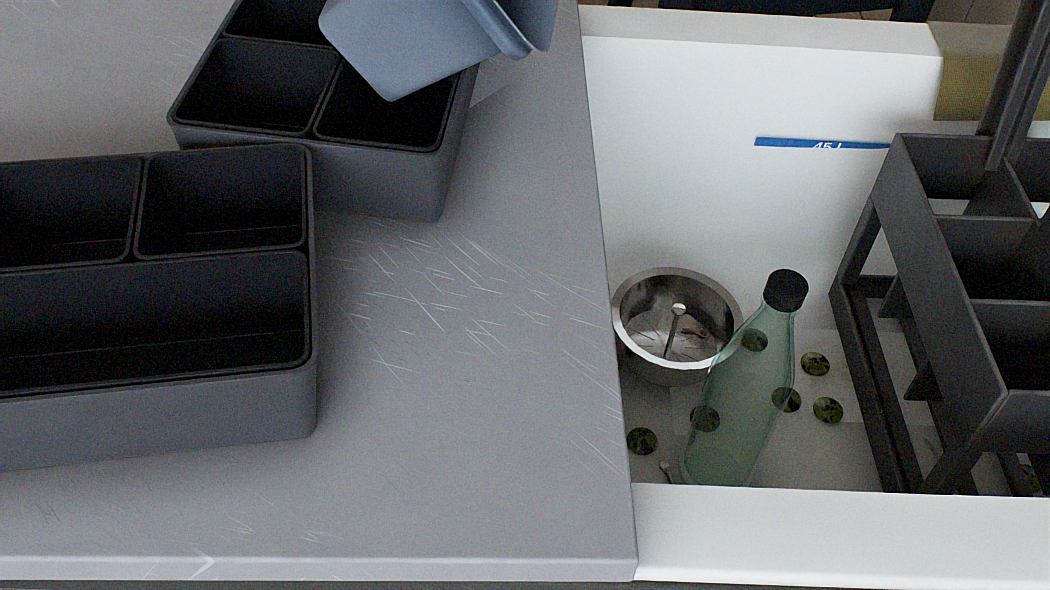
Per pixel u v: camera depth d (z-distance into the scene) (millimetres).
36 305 568
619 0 2155
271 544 526
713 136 1010
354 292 654
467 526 540
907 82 962
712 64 952
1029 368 808
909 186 838
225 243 672
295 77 732
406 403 594
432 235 695
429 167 653
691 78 963
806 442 908
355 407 590
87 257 656
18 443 525
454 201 721
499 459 571
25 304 566
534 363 621
